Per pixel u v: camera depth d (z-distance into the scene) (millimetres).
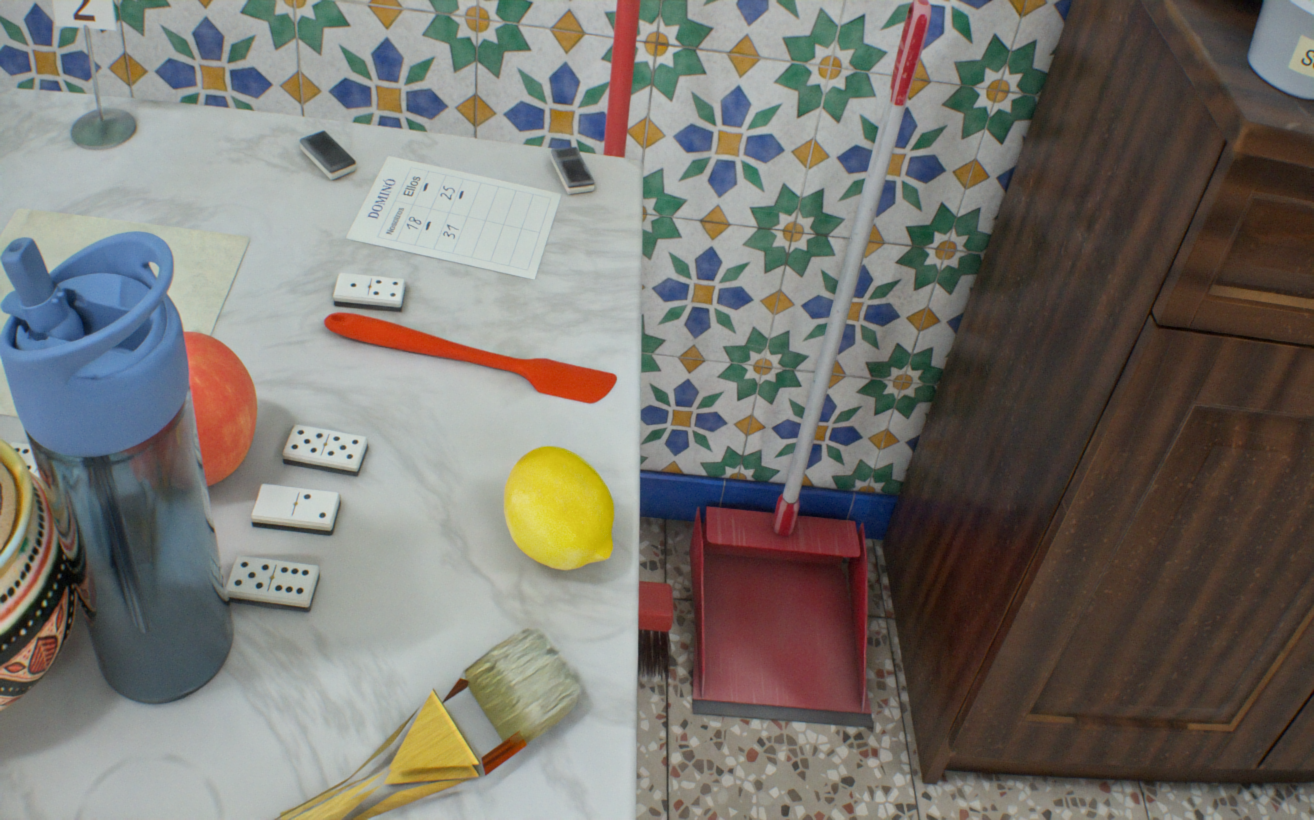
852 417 1597
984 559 1326
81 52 1244
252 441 713
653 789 1417
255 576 636
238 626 624
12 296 474
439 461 724
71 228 822
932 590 1494
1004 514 1278
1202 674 1302
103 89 1274
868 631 1625
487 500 708
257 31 1236
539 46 1250
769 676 1546
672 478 1659
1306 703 1349
